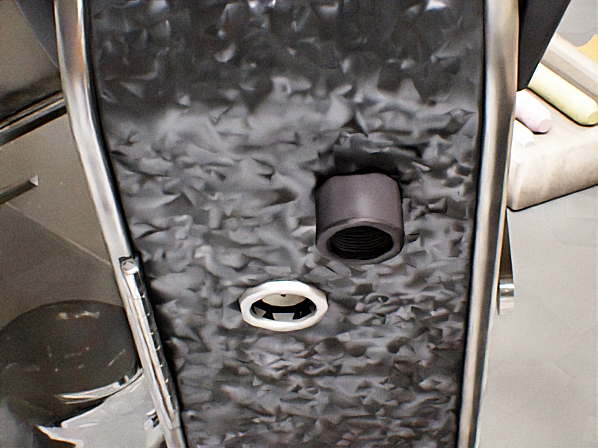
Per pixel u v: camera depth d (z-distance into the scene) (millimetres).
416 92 152
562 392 470
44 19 169
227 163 161
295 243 174
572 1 690
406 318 189
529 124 577
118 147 158
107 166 160
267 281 181
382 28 149
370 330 191
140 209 168
